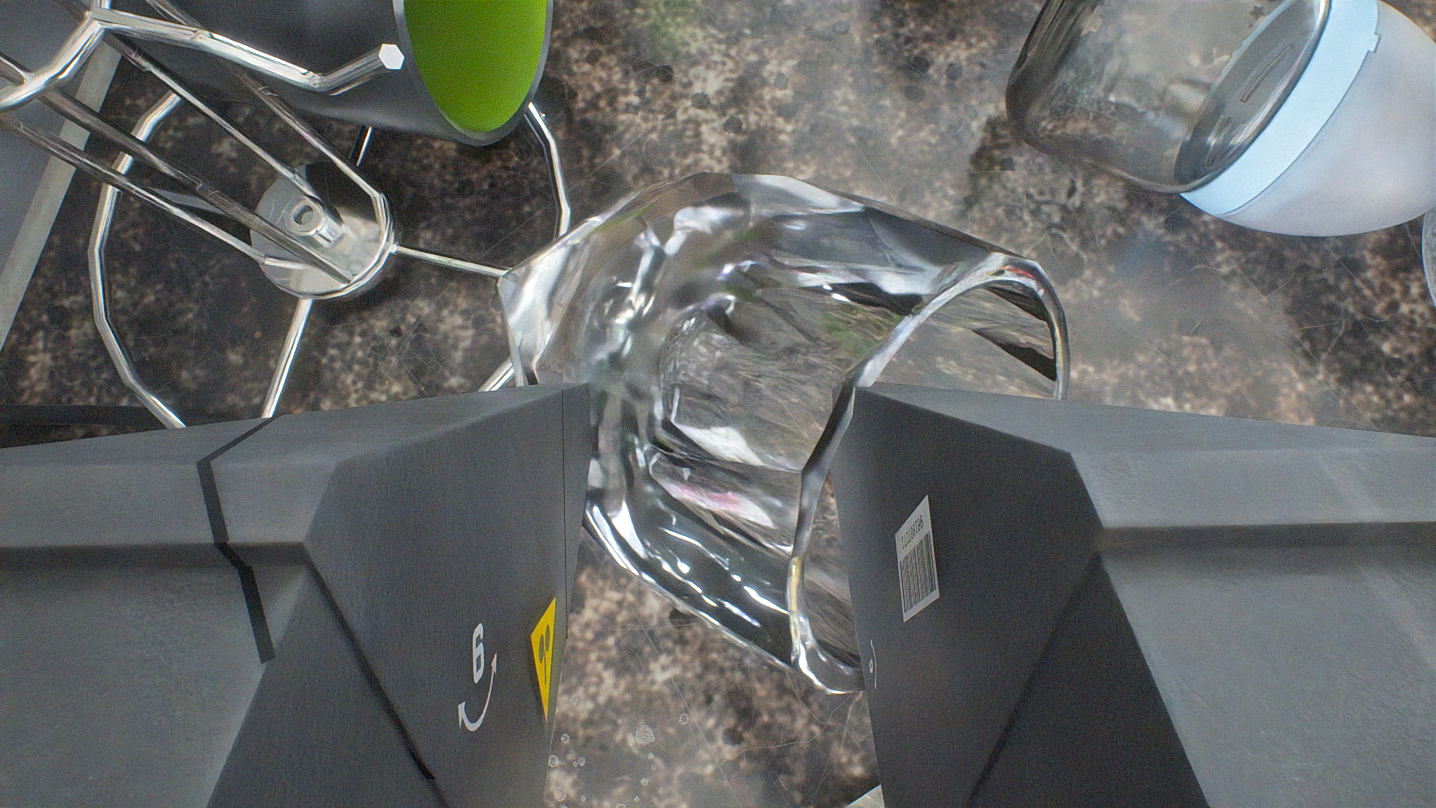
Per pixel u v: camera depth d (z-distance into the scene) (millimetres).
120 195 280
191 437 55
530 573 88
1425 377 264
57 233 288
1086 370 268
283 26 201
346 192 268
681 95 290
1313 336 268
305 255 237
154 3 171
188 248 285
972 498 61
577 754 251
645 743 251
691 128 287
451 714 61
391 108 214
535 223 283
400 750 52
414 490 54
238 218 209
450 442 61
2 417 263
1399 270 271
